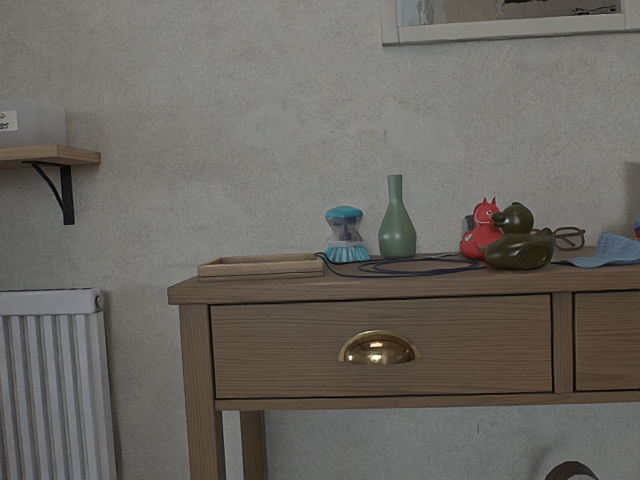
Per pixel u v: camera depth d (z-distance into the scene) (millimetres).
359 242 953
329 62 1056
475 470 1078
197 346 749
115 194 1108
